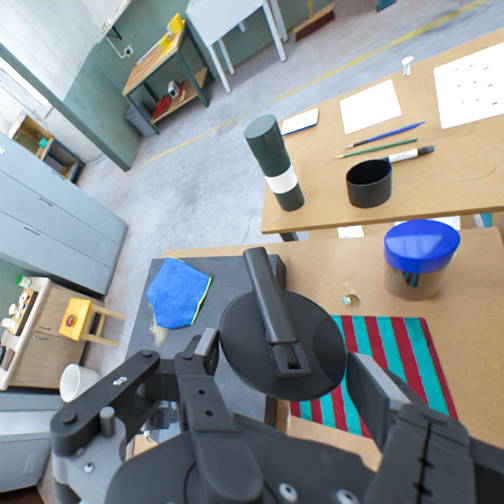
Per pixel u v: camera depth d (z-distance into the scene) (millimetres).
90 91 2879
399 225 329
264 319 112
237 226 1660
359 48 1586
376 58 1472
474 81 514
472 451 62
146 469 57
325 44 1807
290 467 56
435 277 336
